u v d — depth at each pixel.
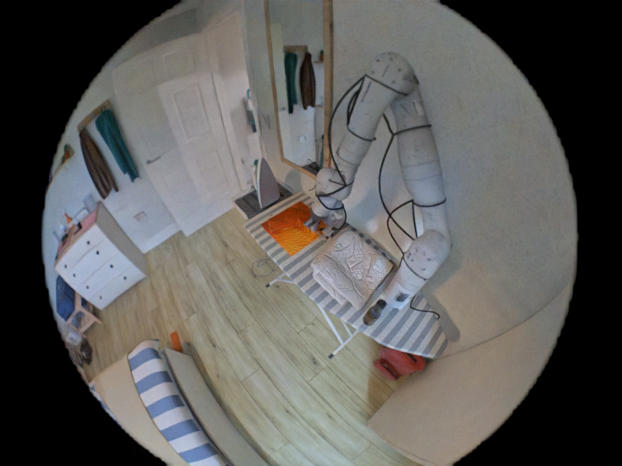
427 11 0.206
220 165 1.936
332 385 1.147
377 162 0.667
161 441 0.440
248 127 2.059
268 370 1.224
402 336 0.575
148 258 1.892
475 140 0.366
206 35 0.998
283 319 1.485
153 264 1.837
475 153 0.385
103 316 1.359
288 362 1.264
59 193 0.789
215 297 1.607
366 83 0.314
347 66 0.509
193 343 1.325
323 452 0.821
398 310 0.636
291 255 0.810
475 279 0.560
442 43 0.264
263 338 1.383
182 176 1.684
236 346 1.335
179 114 1.326
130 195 1.517
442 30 0.232
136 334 1.308
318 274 0.722
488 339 0.588
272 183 0.939
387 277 0.726
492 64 0.199
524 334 0.353
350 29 0.402
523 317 0.414
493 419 0.191
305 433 0.923
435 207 0.397
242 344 1.347
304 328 1.434
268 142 1.177
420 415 0.569
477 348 0.614
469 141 0.381
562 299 0.207
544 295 0.320
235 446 0.717
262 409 1.034
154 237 1.957
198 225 2.130
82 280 1.074
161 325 1.400
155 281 1.696
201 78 1.249
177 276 1.743
